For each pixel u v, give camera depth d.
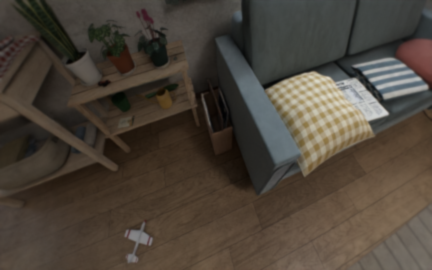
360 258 0.785
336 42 0.857
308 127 0.605
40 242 0.899
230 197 0.980
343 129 0.590
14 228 0.944
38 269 0.831
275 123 0.589
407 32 1.010
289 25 0.732
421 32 1.022
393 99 0.793
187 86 0.938
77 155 1.000
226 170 1.072
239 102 0.743
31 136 1.045
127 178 1.080
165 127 1.289
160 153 1.167
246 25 0.724
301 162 0.606
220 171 1.071
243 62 0.792
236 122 0.894
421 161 1.022
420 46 0.885
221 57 0.874
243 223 0.903
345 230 0.853
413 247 0.786
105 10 0.767
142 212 0.962
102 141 1.046
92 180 1.086
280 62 0.808
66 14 0.721
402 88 0.788
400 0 0.862
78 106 0.772
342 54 0.923
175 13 0.892
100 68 0.882
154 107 1.083
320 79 0.716
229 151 1.145
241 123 0.794
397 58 0.952
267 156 0.558
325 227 0.867
